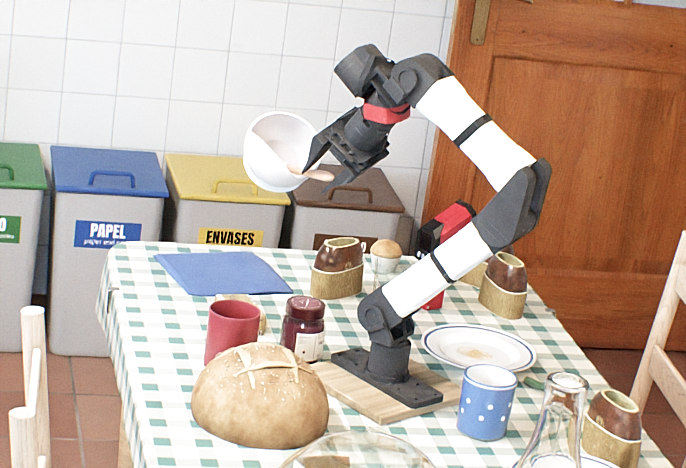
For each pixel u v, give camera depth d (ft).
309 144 8.891
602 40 15.081
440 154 15.155
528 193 7.896
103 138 15.256
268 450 7.829
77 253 14.082
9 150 14.525
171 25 15.015
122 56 15.025
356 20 15.342
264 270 10.010
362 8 15.313
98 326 14.374
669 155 15.629
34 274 15.578
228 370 7.932
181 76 15.199
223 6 15.049
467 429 8.228
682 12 15.154
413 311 8.517
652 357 10.402
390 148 15.845
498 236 7.986
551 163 15.416
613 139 15.457
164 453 7.655
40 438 7.927
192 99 15.296
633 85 15.309
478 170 15.323
